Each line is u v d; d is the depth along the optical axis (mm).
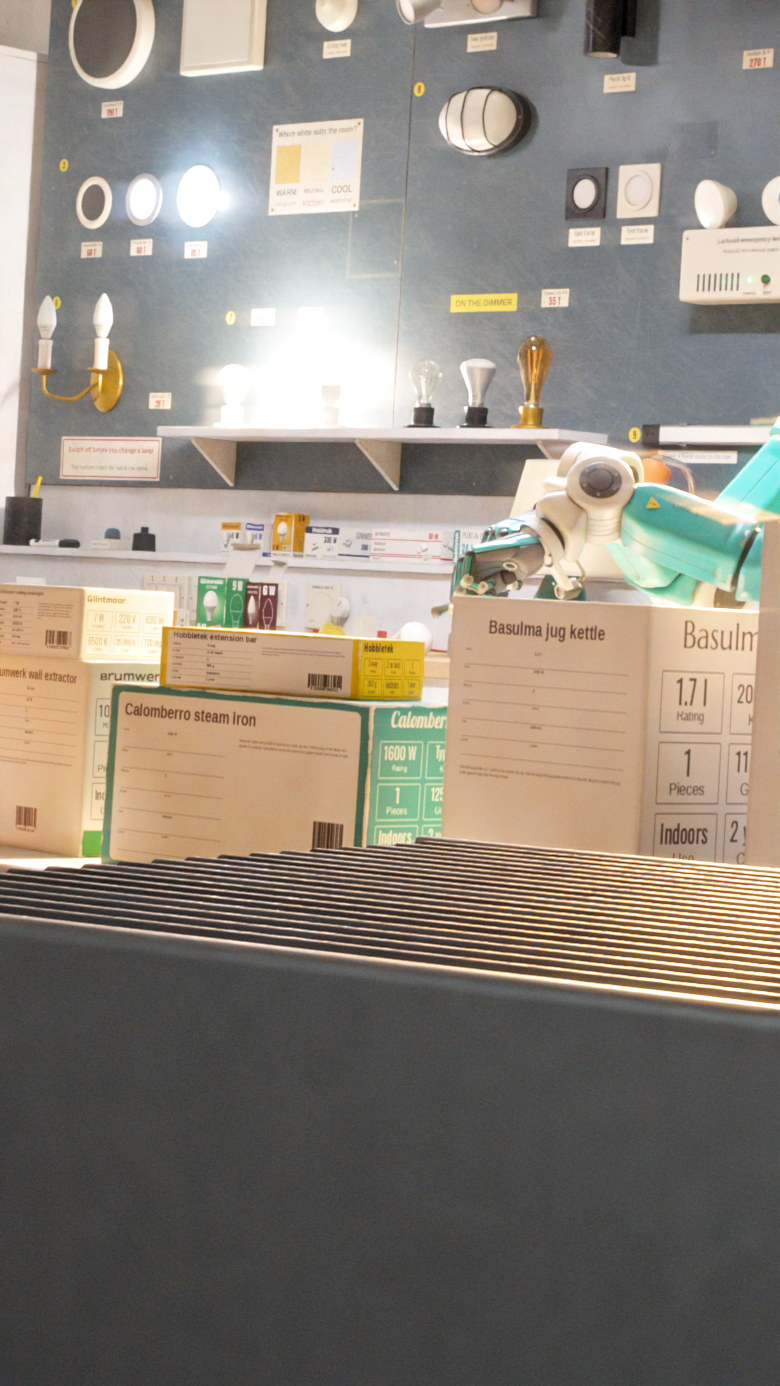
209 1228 295
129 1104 299
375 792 2544
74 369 6811
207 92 6553
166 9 6640
